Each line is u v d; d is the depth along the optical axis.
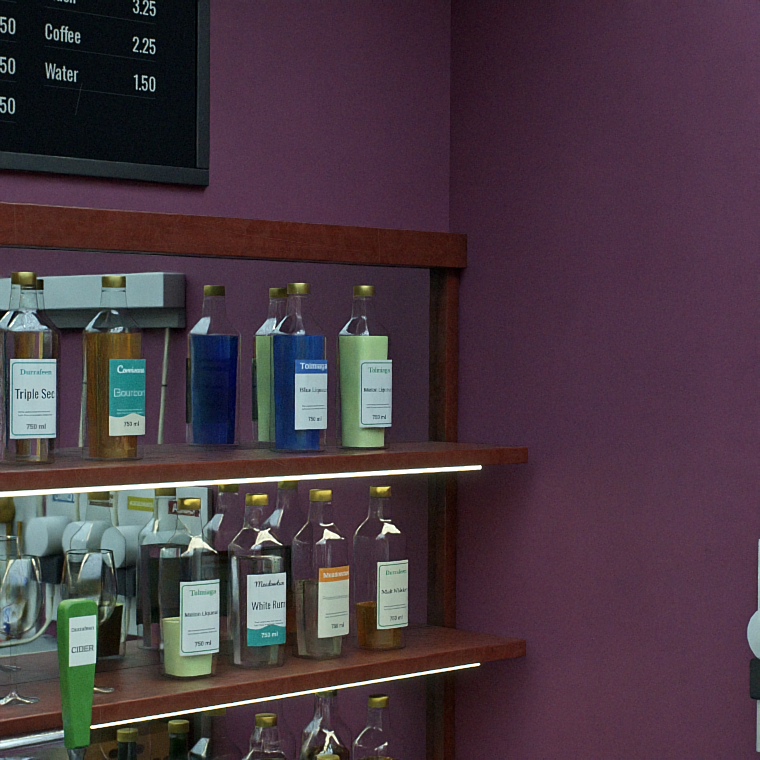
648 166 3.003
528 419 3.186
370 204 3.182
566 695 3.130
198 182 2.907
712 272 2.916
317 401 2.905
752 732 2.868
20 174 2.699
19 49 2.685
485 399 3.256
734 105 2.885
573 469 3.117
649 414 3.004
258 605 2.820
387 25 3.203
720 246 2.905
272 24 3.024
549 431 3.153
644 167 3.009
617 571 3.052
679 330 2.961
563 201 3.129
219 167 2.953
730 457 2.894
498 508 3.236
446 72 3.305
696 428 2.939
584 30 3.095
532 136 3.177
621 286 3.043
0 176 2.676
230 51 2.965
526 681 3.193
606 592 3.069
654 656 3.000
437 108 3.291
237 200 2.979
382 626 3.000
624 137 3.037
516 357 3.205
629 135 3.030
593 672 3.089
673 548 2.972
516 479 3.206
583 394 3.101
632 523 3.030
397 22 3.219
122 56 2.811
